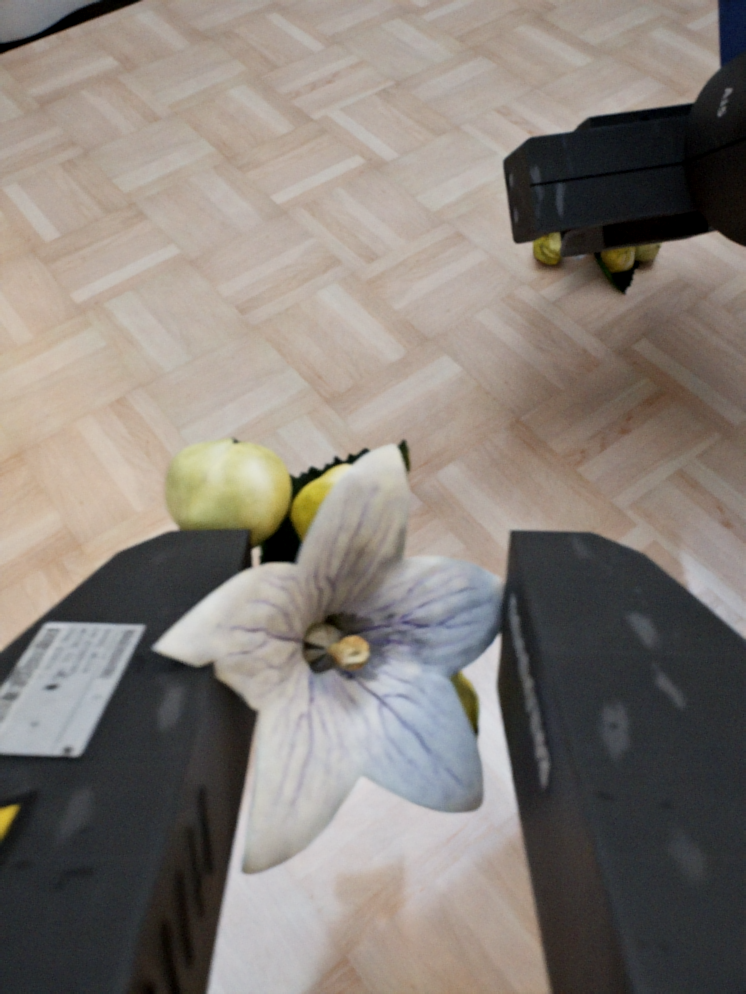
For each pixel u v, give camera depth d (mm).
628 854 61
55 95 467
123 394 342
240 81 468
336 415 331
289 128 441
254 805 83
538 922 82
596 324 353
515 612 97
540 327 354
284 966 226
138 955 55
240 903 235
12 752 70
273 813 85
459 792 100
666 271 370
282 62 477
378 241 388
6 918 57
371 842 242
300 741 90
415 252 383
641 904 57
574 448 318
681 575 286
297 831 86
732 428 320
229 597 82
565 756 71
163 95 463
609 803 65
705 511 300
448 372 342
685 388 332
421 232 391
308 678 99
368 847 242
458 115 442
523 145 234
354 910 233
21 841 62
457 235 389
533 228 238
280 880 238
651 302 359
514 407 330
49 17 508
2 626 286
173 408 337
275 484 108
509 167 247
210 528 106
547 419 326
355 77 466
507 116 439
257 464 107
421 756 99
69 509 311
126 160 431
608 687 77
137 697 76
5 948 55
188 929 68
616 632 84
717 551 291
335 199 407
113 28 506
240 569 95
